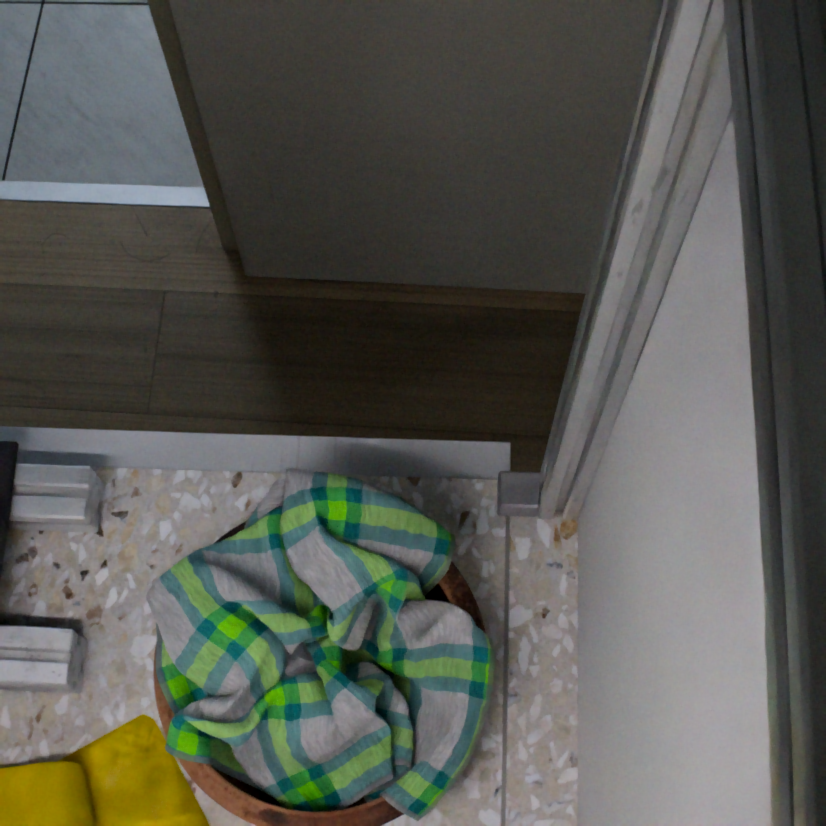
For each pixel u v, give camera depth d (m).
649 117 0.475
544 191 1.619
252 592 0.869
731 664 0.446
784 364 0.275
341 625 0.870
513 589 0.957
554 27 1.310
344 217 1.715
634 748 0.656
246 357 1.864
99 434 1.005
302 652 0.886
